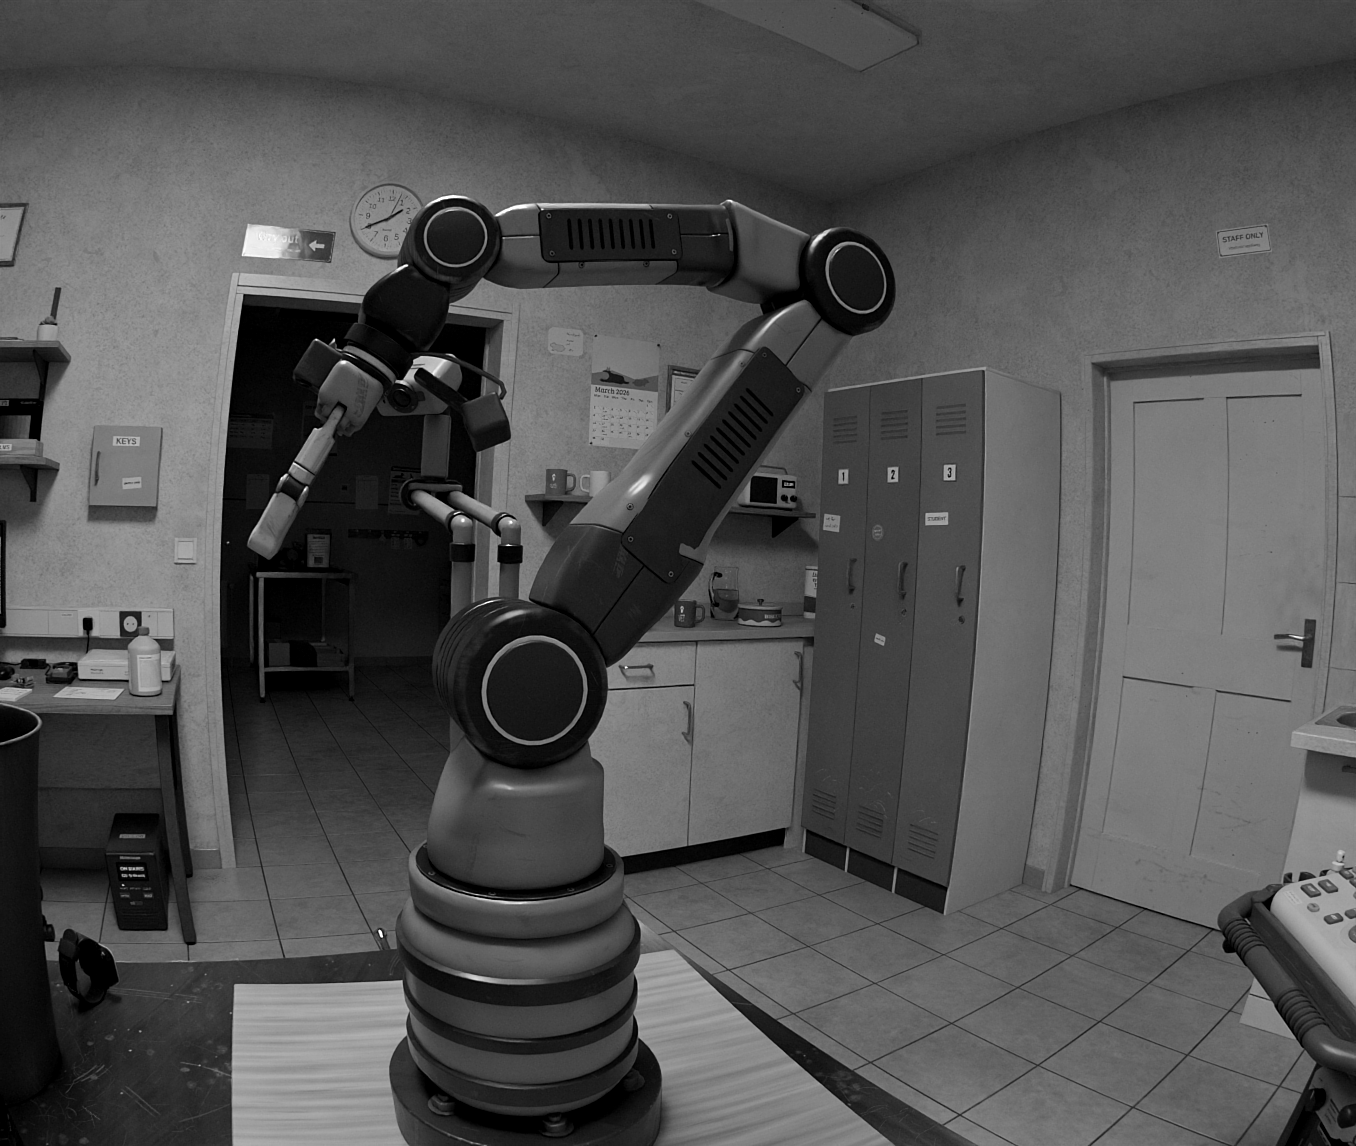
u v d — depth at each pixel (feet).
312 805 11.031
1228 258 7.112
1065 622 9.184
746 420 1.803
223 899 7.508
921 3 6.756
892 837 9.301
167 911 6.790
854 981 7.166
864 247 1.893
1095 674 9.061
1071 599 9.119
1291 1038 4.946
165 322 7.639
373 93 8.620
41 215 6.529
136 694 6.217
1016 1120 4.763
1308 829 5.236
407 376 2.908
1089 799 9.111
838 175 11.485
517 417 10.097
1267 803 7.114
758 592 12.226
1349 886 2.715
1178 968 6.720
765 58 8.269
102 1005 1.813
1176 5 5.622
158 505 7.801
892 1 6.804
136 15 5.805
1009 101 8.493
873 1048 5.968
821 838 10.457
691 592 11.610
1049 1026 6.047
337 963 2.479
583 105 9.585
